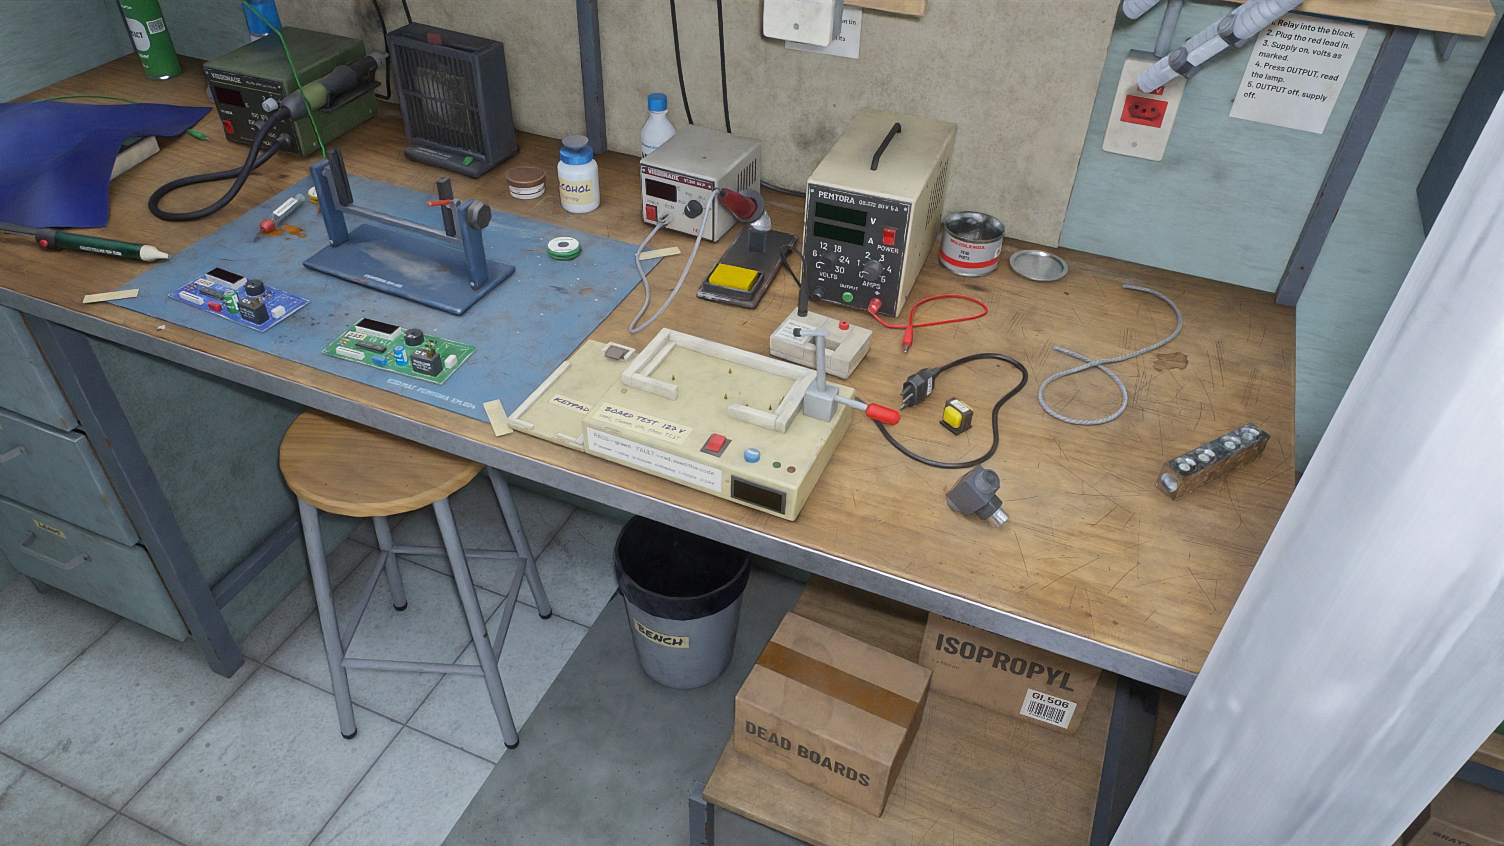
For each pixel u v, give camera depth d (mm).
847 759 1412
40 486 1624
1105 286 1325
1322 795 212
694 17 1403
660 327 1226
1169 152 1273
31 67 1766
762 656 1506
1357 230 1241
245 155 1548
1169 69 705
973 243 1302
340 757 1725
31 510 1711
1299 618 198
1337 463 185
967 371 1174
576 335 1205
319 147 1561
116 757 1713
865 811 1469
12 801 1648
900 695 1461
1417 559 173
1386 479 173
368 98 1636
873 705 1446
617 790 1692
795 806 1475
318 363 1150
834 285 1247
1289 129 1203
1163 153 1236
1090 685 1491
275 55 1530
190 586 1690
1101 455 1067
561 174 1406
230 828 1623
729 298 1259
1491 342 151
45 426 1506
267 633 1919
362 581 2023
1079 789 1508
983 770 1528
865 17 1310
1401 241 1228
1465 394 157
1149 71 721
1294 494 205
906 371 1171
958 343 1217
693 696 1837
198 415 1659
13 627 1914
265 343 1176
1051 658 1486
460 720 1786
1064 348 1215
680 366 1084
